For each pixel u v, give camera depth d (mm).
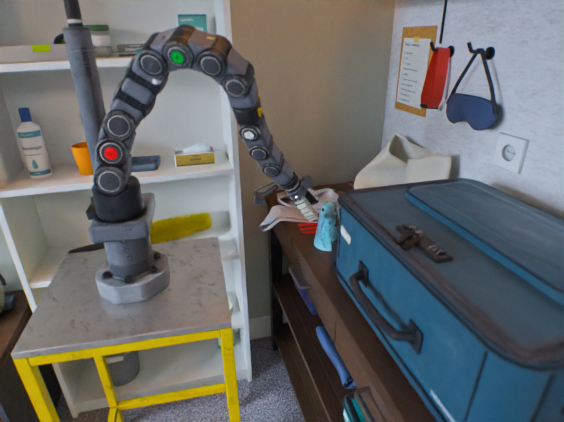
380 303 651
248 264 1555
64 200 1247
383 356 658
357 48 1307
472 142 1011
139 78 675
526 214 643
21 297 1307
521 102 846
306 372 1400
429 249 563
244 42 1209
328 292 828
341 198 770
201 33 626
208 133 1279
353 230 724
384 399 597
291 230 1100
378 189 807
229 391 843
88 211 808
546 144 798
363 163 1499
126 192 757
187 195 1349
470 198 711
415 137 1261
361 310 742
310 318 1293
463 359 452
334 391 1021
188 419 1347
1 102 1064
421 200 718
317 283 872
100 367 1169
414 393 586
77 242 1316
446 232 627
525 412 404
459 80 983
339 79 1336
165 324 757
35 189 1007
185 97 1214
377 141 1474
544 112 793
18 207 1100
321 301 904
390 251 587
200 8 1121
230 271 1524
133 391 1378
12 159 1097
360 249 704
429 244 577
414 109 1237
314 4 1214
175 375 1444
